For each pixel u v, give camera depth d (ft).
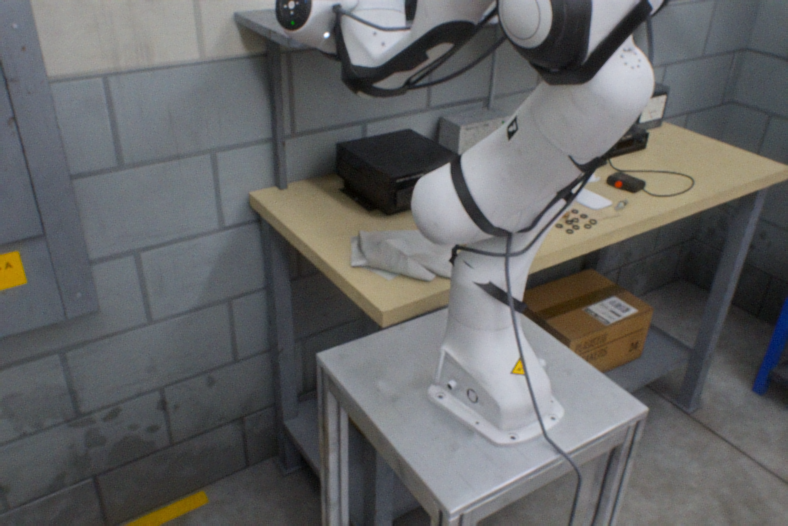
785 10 8.200
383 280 4.504
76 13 4.332
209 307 5.859
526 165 2.714
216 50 4.930
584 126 2.450
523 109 2.676
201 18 4.777
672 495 6.837
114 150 4.839
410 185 5.196
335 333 6.822
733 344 9.011
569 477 6.991
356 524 5.673
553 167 2.662
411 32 2.912
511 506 6.656
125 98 4.725
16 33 3.746
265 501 6.608
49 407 5.419
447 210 2.926
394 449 3.337
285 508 6.546
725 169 6.324
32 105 3.943
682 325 9.339
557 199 2.999
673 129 7.213
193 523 6.368
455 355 3.487
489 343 3.404
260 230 5.805
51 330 5.152
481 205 2.904
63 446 5.645
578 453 3.425
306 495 6.686
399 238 4.843
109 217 5.023
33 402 5.323
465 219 2.941
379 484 5.147
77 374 5.430
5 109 3.840
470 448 3.335
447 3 2.704
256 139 5.417
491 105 6.400
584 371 3.862
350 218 5.239
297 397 6.917
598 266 8.499
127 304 5.412
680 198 5.750
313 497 6.668
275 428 6.926
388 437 3.379
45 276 4.416
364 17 3.196
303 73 5.392
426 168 5.218
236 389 6.419
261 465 6.989
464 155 2.989
